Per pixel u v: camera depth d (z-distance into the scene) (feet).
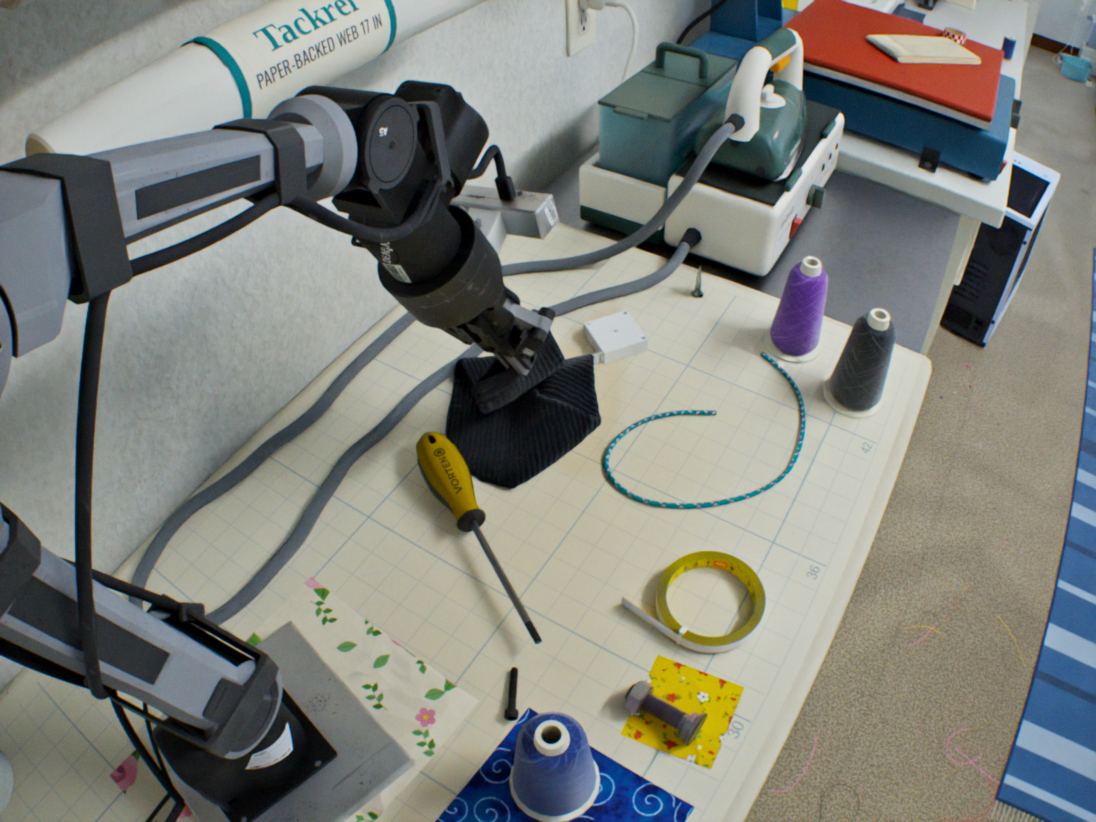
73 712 1.697
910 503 5.509
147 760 1.476
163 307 1.921
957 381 6.369
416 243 1.529
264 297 2.246
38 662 1.087
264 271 2.205
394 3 1.705
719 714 1.706
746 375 2.465
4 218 0.637
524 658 1.833
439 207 1.556
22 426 1.635
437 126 1.448
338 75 1.700
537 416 2.234
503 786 1.609
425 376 2.511
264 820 1.506
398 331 2.628
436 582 1.988
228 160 0.988
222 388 2.231
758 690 1.741
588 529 2.088
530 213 1.763
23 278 0.673
